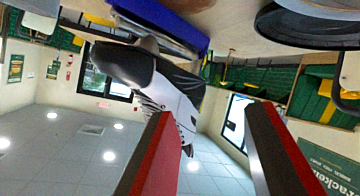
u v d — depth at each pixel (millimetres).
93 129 4510
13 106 4483
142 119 6246
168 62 295
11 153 2858
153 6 271
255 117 53
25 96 4898
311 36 241
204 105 6667
